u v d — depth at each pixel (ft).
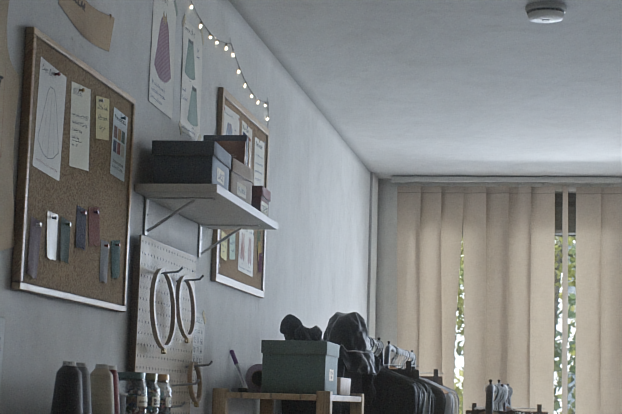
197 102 13.141
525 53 16.142
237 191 12.200
